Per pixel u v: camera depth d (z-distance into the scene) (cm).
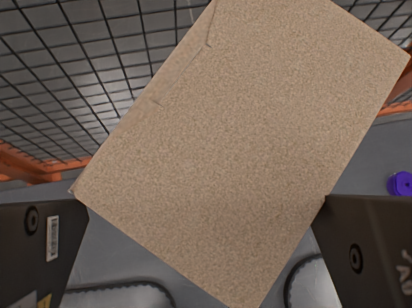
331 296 43.7
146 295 42.6
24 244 8.7
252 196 11.9
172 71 12.7
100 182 11.8
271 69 12.8
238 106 12.5
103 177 11.9
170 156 12.1
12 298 8.0
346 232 10.3
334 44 13.0
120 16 49.5
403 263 7.4
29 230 8.9
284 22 13.1
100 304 42.0
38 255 9.4
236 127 12.4
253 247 11.7
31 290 8.9
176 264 11.4
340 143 12.4
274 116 12.5
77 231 12.6
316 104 12.6
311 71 12.8
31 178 118.9
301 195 12.1
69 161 118.9
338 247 11.0
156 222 11.7
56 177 133.5
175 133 12.3
